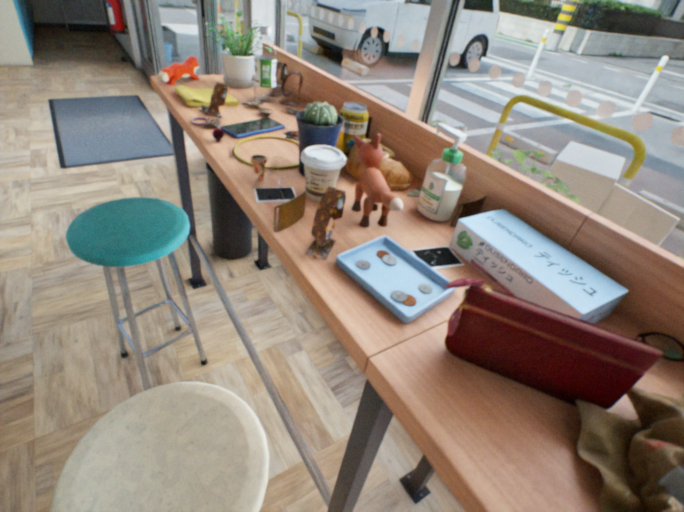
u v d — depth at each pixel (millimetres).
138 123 3149
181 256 1898
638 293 538
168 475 559
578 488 355
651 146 4551
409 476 1192
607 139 4548
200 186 2465
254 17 1525
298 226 645
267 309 1687
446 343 454
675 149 4585
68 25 5543
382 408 519
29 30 4554
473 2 6368
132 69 4404
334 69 5703
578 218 583
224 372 1411
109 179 2397
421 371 439
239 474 573
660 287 513
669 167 3999
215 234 1853
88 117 3124
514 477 356
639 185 3468
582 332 374
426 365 447
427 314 515
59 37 5223
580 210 581
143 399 649
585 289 513
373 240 611
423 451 393
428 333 488
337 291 529
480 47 6985
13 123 2875
